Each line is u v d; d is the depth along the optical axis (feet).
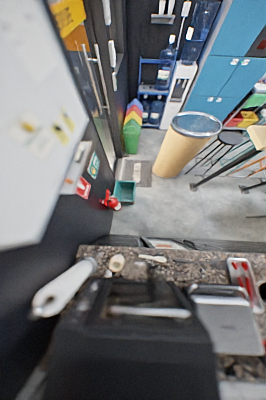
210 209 5.220
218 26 3.578
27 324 1.009
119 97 4.020
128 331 0.842
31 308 1.037
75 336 0.818
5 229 0.729
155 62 4.843
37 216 0.966
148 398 0.709
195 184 5.424
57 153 1.135
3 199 0.702
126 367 0.760
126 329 0.847
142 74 5.306
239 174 6.103
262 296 2.134
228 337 1.177
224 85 4.854
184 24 3.932
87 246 1.855
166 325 0.897
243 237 4.719
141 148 6.797
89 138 1.912
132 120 4.774
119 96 4.004
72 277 1.226
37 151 0.907
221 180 5.916
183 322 0.941
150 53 4.641
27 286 0.973
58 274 1.399
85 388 0.721
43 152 0.965
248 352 1.134
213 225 4.909
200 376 0.750
